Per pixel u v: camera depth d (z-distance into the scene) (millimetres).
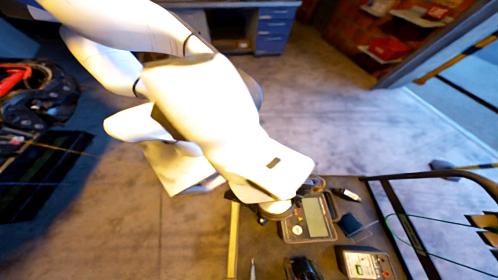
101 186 1233
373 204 505
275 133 1627
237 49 2393
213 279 938
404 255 1049
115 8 172
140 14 184
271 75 2265
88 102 1781
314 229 403
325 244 434
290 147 1530
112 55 307
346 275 370
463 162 1511
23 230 1042
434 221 1183
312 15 3318
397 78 1995
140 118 337
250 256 412
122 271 942
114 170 1316
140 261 973
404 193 1303
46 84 708
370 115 1850
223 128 119
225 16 3087
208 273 953
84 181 1251
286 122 1726
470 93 2225
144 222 1099
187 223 1107
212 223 1113
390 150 1559
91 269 941
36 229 1048
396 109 1934
